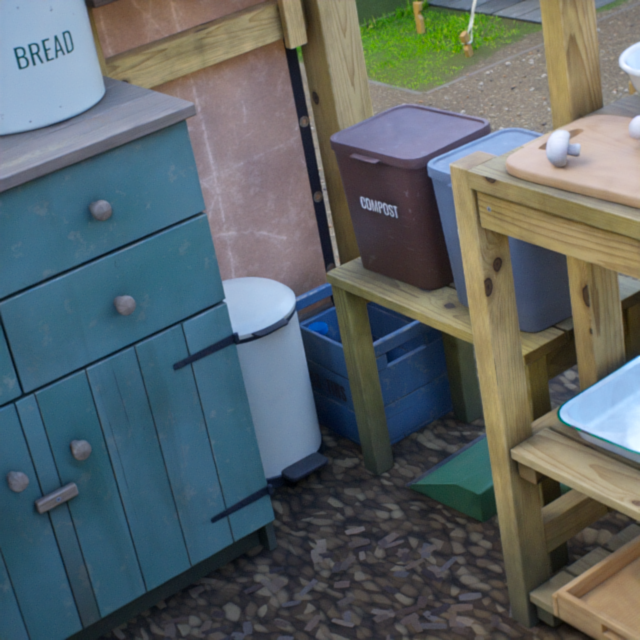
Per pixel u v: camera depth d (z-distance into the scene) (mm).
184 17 2937
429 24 5716
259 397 2895
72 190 2309
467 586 2602
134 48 2871
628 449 2174
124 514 2542
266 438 2936
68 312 2365
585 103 2207
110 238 2375
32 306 2322
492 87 4954
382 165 2581
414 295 2646
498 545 2693
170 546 2622
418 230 2592
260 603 2657
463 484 2770
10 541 2416
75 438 2438
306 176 3233
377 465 2952
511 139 2532
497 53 5272
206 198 3087
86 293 2375
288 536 2828
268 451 2950
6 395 2337
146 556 2595
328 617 2589
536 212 2026
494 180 2052
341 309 2811
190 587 2735
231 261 3171
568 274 2352
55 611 2509
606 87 4768
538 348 2405
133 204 2383
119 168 2350
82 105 2426
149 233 2417
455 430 3068
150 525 2582
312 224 3280
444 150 2545
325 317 3258
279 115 3143
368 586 2649
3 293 2285
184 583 2732
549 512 2452
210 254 2502
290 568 2736
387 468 2971
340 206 3244
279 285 2957
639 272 1907
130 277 2418
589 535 2675
